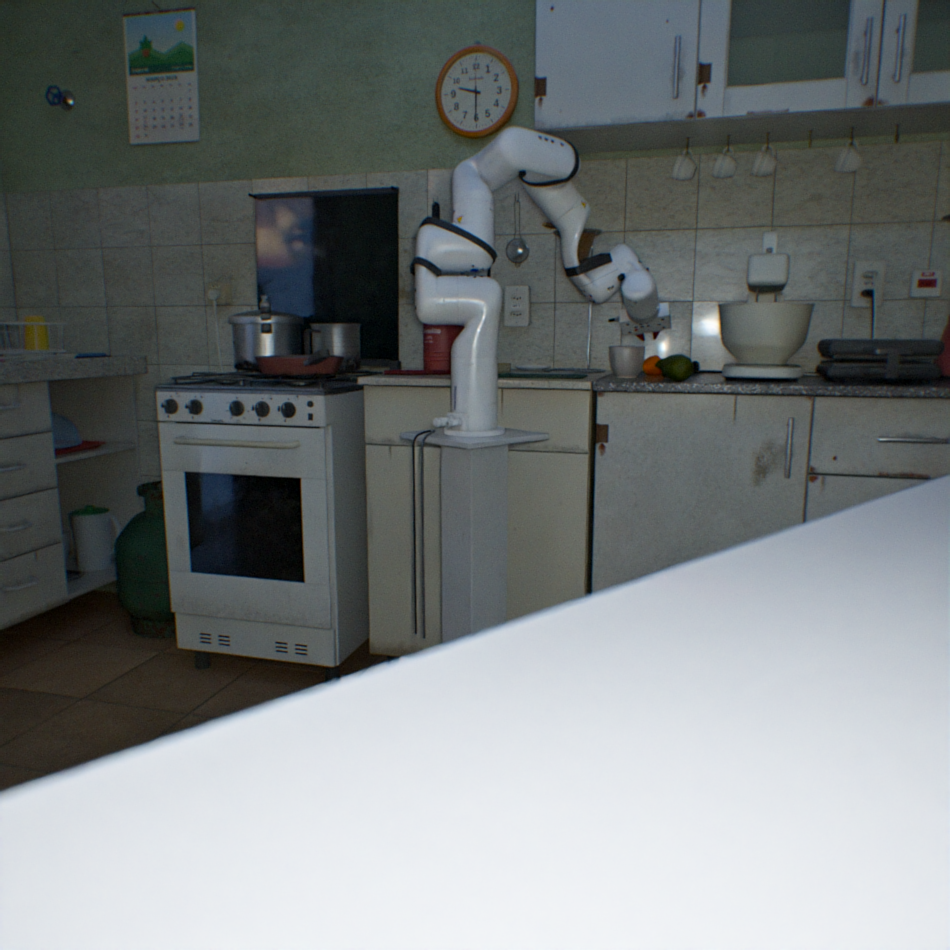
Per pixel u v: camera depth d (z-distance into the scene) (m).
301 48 2.507
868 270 2.142
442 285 1.574
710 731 0.247
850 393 1.751
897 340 1.817
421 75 2.422
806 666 0.295
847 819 0.202
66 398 2.939
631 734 0.246
